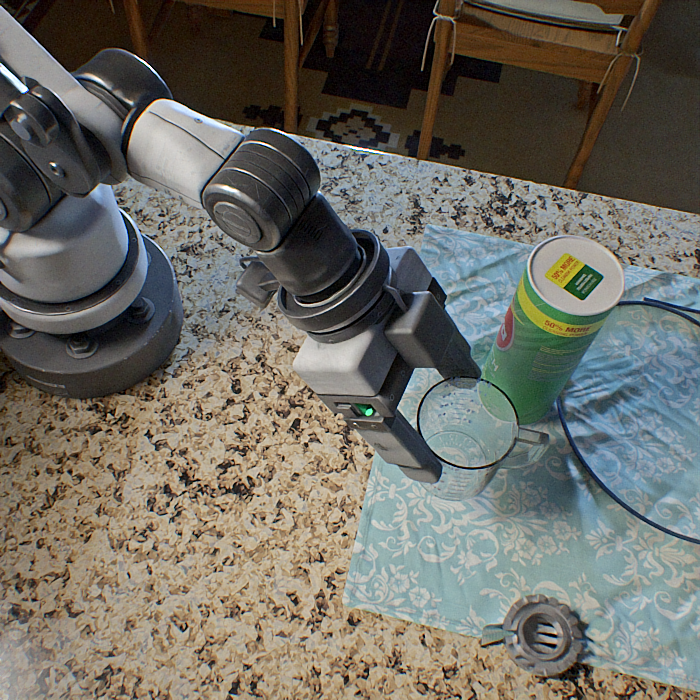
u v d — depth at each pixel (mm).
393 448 473
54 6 2300
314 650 547
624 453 637
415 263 456
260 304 500
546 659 539
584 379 672
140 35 1809
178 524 589
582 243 523
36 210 482
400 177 786
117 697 526
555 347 529
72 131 364
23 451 614
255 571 574
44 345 612
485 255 738
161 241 729
